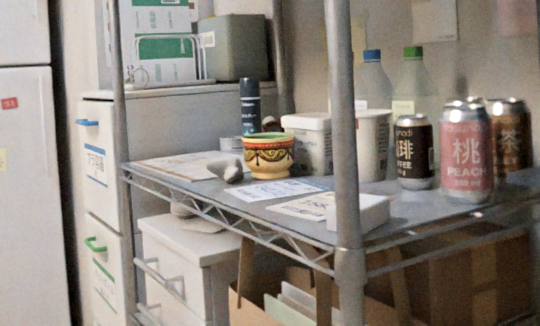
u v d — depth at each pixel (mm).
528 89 867
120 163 1219
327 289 701
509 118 752
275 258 1020
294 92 1434
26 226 1883
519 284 816
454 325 762
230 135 1400
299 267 975
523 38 869
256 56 1476
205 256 950
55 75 2150
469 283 772
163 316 1133
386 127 873
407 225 905
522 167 752
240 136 1353
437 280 747
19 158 1874
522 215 888
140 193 1290
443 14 1003
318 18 1327
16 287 1865
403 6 1089
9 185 1858
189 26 1567
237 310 878
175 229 1116
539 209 861
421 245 804
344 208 564
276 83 1464
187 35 1460
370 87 1187
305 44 1379
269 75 1532
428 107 1051
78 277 2041
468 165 697
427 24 1037
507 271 804
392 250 758
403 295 758
